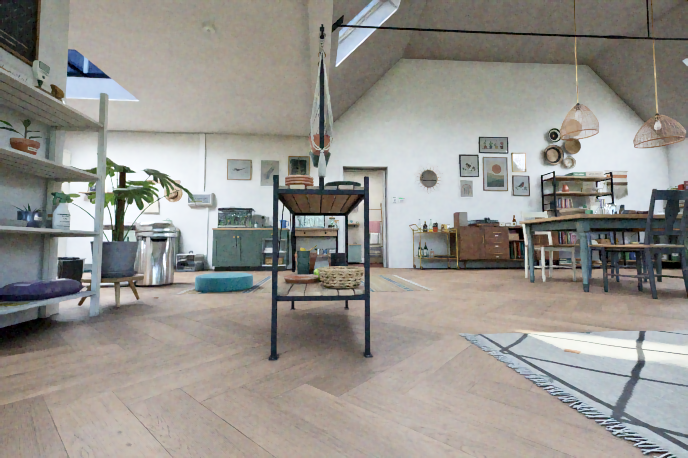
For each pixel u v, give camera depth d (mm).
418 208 6210
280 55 3540
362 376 1058
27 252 1886
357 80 5281
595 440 722
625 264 6019
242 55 3543
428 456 661
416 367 1136
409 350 1318
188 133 5967
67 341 1468
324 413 827
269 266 5540
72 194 2397
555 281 3857
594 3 5001
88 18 2996
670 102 6097
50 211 1988
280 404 874
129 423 789
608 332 1590
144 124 5563
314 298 1256
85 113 5120
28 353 1311
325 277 1336
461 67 6464
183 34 3201
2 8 1742
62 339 1500
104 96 2057
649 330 1654
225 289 2943
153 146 5904
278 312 2066
